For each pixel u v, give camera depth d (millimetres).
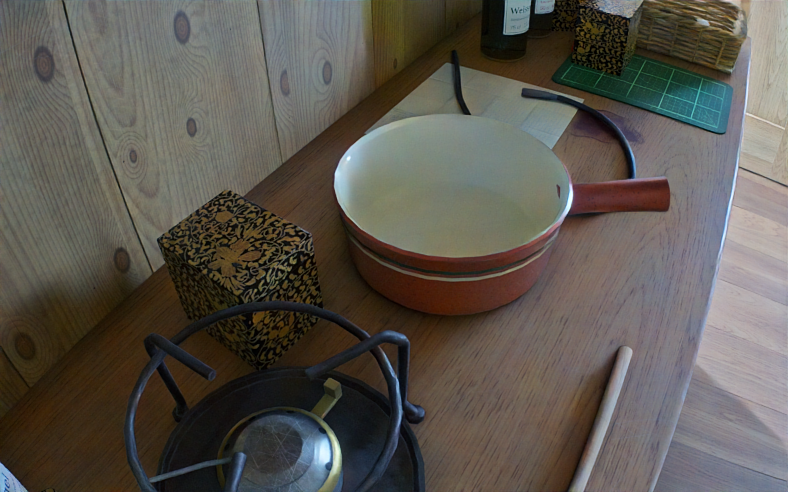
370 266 521
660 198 526
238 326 462
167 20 488
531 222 612
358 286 565
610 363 490
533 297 549
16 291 437
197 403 453
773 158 2037
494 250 585
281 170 705
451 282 486
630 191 531
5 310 430
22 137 400
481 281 488
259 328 465
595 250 592
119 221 522
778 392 1396
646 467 415
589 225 620
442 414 462
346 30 729
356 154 584
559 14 973
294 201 661
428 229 610
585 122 770
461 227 611
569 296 548
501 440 442
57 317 486
